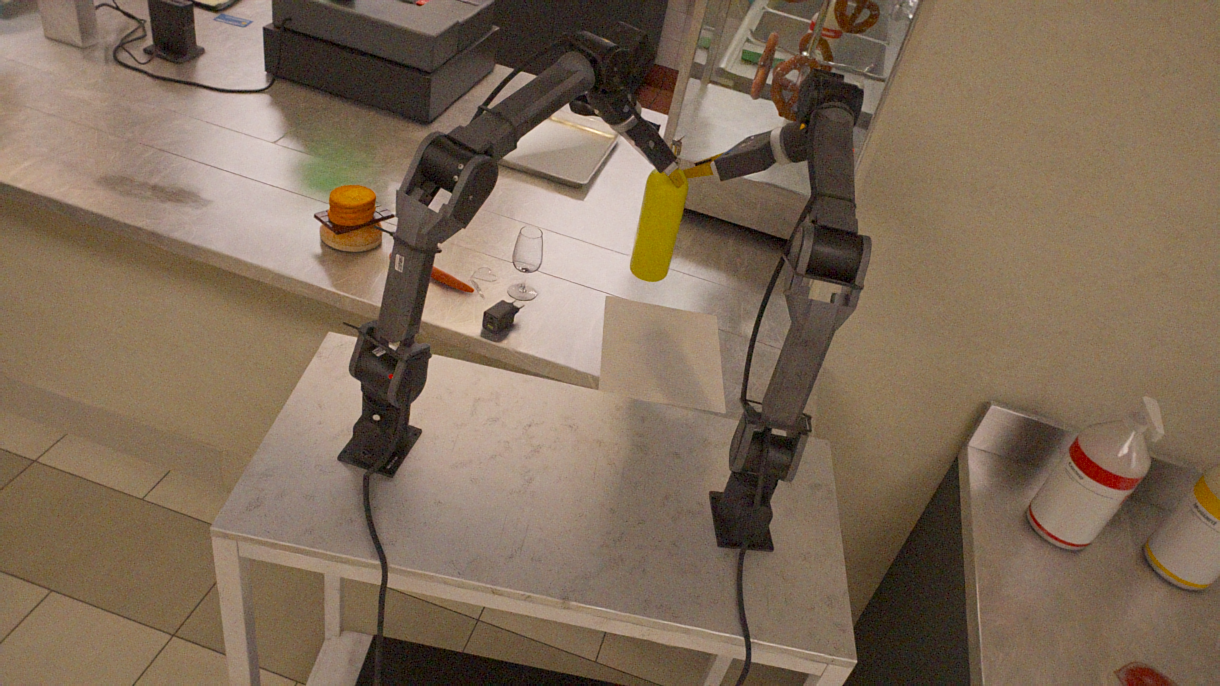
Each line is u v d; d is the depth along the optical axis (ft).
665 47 16.360
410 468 4.039
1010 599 4.544
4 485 7.388
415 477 4.004
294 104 6.756
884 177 4.771
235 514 3.664
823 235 3.488
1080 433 4.722
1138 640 4.501
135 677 6.381
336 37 6.793
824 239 3.481
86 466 7.693
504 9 14.399
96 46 6.849
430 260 3.603
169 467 7.810
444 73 6.920
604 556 3.871
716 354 5.362
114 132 5.955
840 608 3.905
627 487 4.212
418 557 3.677
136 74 6.632
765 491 3.977
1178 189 4.427
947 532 5.280
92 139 5.838
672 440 4.524
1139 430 4.507
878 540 6.227
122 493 7.554
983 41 4.276
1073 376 5.143
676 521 4.108
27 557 6.932
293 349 6.640
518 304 5.363
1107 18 4.090
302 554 3.633
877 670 5.753
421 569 3.635
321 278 5.182
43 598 6.705
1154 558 4.899
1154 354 4.943
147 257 6.492
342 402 4.274
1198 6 3.974
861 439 5.777
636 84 4.256
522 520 3.935
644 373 5.089
